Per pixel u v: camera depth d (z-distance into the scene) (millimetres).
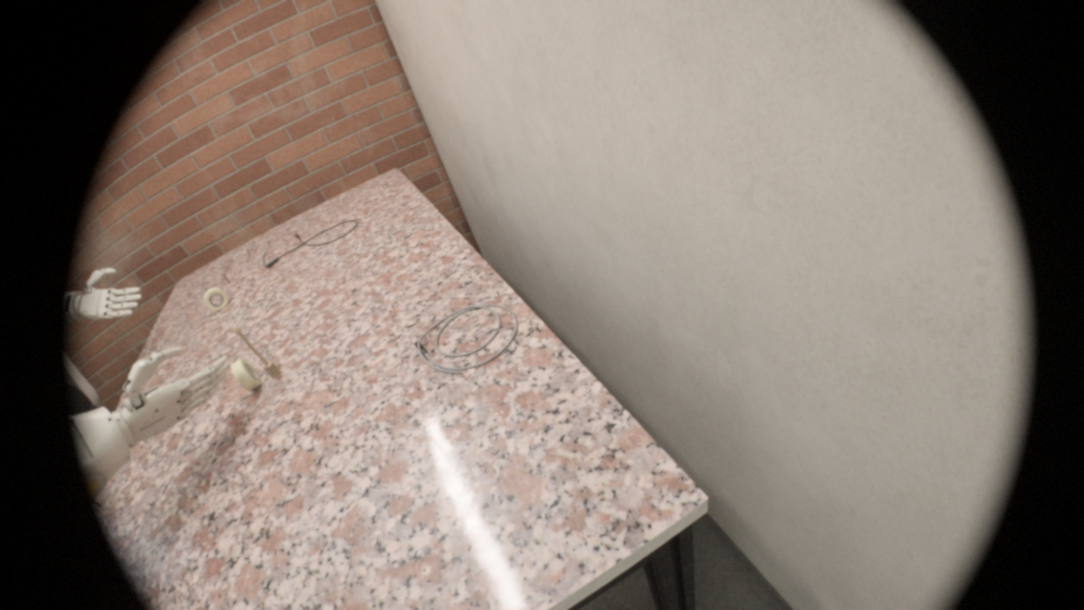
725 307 558
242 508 498
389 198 1245
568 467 428
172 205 1500
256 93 1455
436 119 1575
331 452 531
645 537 357
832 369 434
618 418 455
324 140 1656
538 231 1137
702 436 840
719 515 974
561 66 609
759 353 540
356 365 657
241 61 1374
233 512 496
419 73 1441
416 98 1718
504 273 1931
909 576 449
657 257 651
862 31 241
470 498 431
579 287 1064
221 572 433
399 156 1825
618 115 551
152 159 1382
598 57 520
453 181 1918
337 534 437
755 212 426
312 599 387
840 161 312
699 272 572
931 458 358
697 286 593
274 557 433
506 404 513
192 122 1395
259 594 402
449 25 928
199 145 1447
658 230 610
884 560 486
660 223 597
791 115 330
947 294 282
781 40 300
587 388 498
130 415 471
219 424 643
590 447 438
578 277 1032
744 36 327
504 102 883
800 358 473
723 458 800
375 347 680
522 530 391
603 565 349
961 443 320
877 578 514
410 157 1848
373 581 388
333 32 1468
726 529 977
